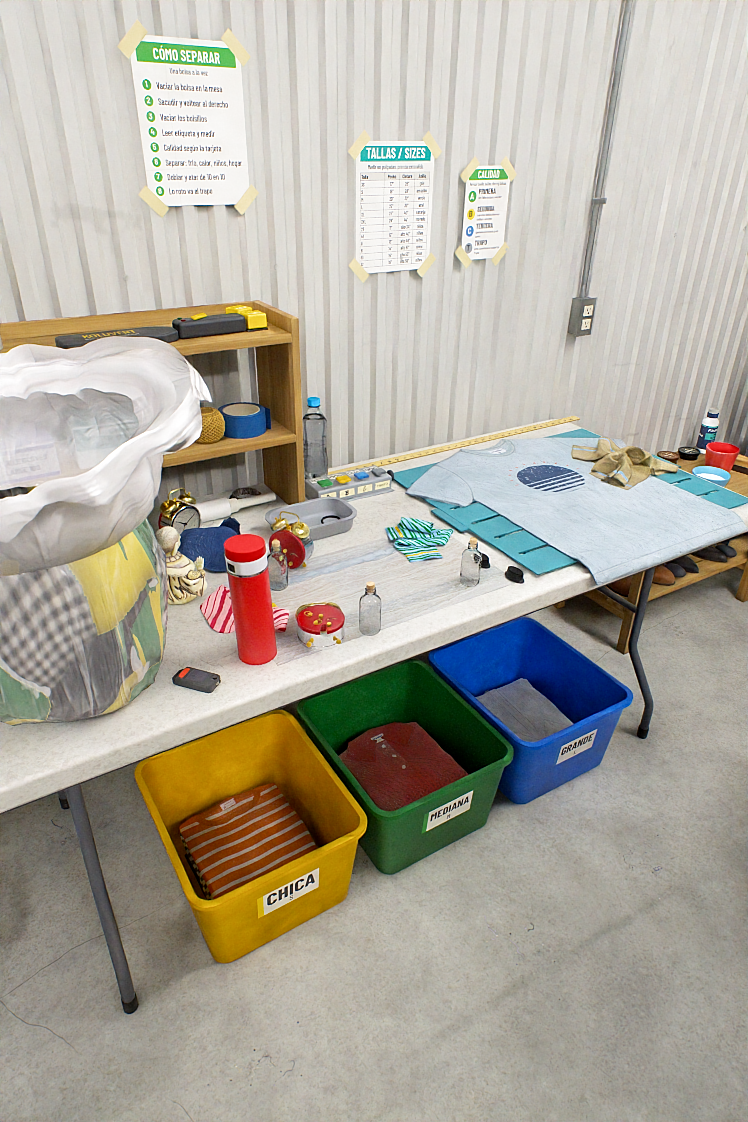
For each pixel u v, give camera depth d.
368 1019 1.490
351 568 1.546
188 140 1.499
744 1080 1.417
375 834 1.696
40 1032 1.462
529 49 1.806
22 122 1.351
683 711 2.291
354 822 1.634
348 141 1.681
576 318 2.231
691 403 2.768
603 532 1.677
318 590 1.470
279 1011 1.500
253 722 1.853
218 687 1.215
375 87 1.661
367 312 1.897
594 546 1.620
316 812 1.812
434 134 1.771
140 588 1.111
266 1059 1.425
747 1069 1.433
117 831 1.865
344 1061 1.425
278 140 1.591
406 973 1.570
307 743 1.790
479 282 2.036
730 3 2.062
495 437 2.210
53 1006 1.504
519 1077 1.408
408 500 1.836
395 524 1.724
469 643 2.173
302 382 1.883
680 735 2.200
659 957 1.615
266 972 1.566
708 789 2.024
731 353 2.782
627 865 1.810
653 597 2.546
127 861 1.791
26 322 1.448
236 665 1.265
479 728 1.877
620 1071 1.422
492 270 2.045
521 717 2.113
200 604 1.422
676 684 2.402
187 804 1.837
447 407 2.174
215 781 1.857
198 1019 1.485
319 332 1.850
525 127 1.892
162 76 1.430
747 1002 1.540
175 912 1.679
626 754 2.128
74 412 1.217
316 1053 1.436
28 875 1.756
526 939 1.641
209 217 1.594
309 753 1.785
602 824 1.913
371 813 1.670
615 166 2.097
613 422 2.580
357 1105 1.364
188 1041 1.450
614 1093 1.391
